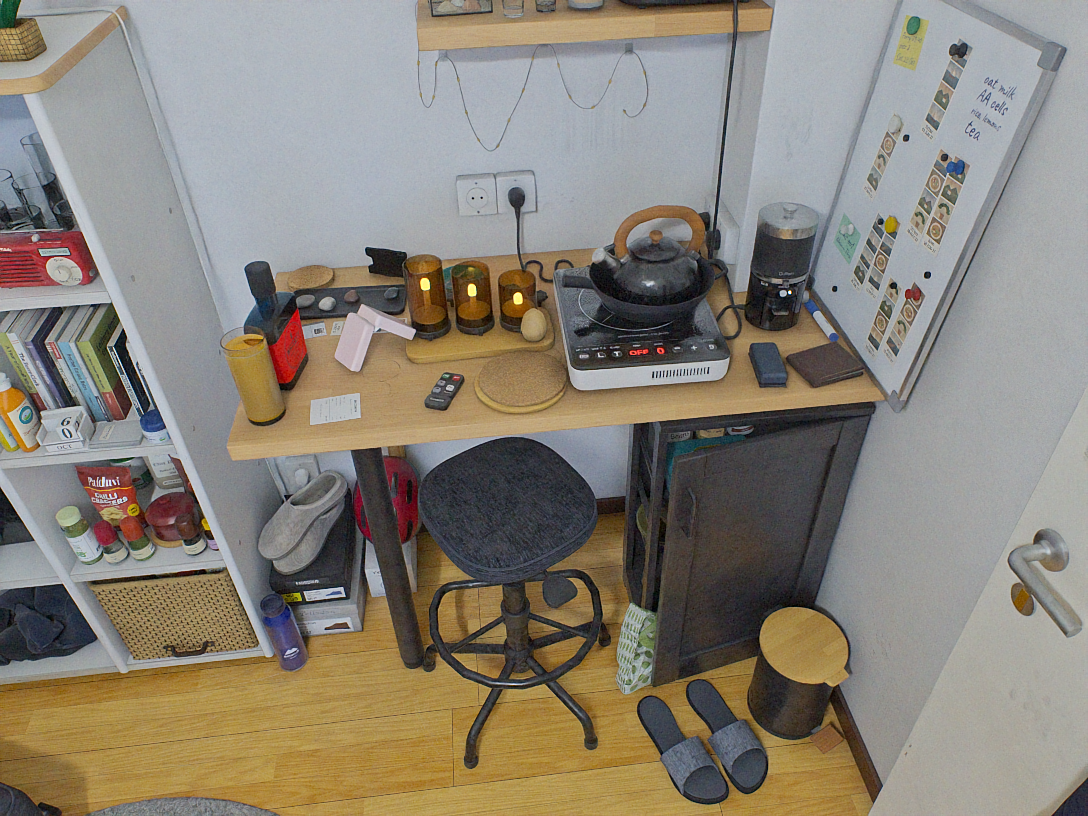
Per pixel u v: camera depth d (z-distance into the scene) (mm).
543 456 1691
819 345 1562
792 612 1855
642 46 1616
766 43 1420
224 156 1661
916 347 1338
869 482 1682
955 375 1338
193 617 1954
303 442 1390
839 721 1919
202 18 1496
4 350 1532
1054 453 940
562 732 1923
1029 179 1119
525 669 1948
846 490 1725
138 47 1515
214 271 1821
